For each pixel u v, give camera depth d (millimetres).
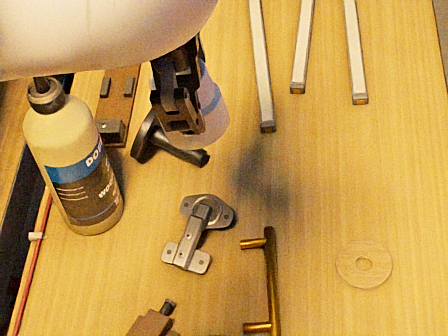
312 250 838
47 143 770
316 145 924
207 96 681
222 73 1015
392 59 993
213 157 932
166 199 904
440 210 849
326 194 880
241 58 1027
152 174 928
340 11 1058
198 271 833
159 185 917
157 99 579
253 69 1012
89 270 858
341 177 892
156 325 789
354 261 819
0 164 940
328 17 1054
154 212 895
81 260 867
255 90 990
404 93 956
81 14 321
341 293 803
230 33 1059
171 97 578
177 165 932
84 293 841
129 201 908
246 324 786
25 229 1360
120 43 343
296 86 968
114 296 835
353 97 946
